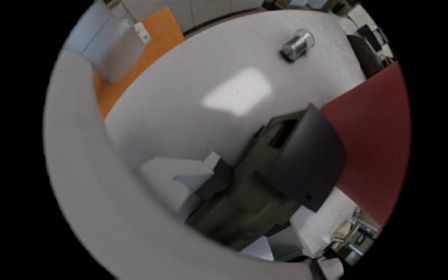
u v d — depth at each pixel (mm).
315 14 90
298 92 80
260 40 78
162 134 72
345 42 96
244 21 78
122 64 149
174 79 73
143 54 182
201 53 74
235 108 76
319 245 85
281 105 78
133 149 70
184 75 73
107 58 105
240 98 76
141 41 160
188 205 72
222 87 75
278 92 78
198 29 989
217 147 74
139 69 182
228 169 54
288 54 71
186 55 74
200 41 74
